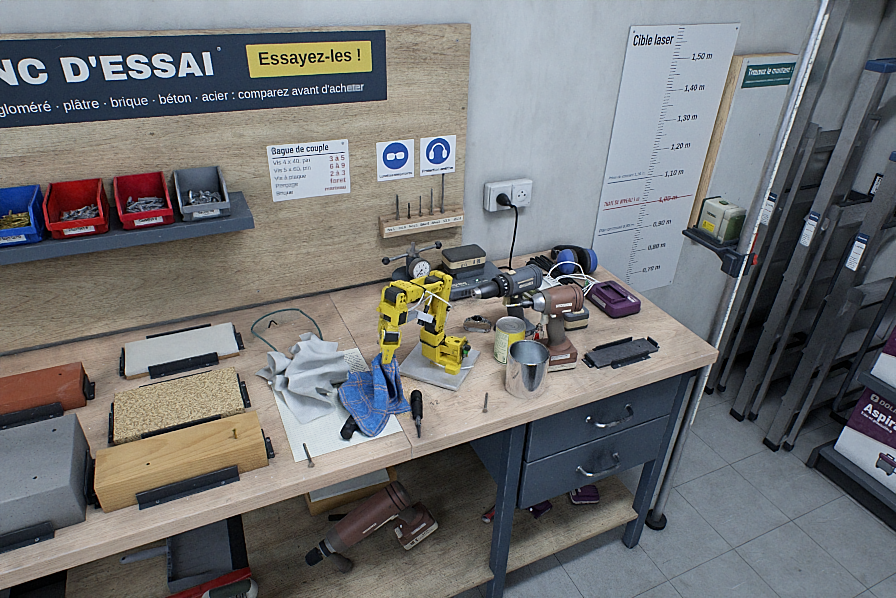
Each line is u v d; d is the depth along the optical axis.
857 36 2.245
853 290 2.111
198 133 1.417
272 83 1.431
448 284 1.375
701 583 1.992
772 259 2.429
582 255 1.934
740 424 2.658
